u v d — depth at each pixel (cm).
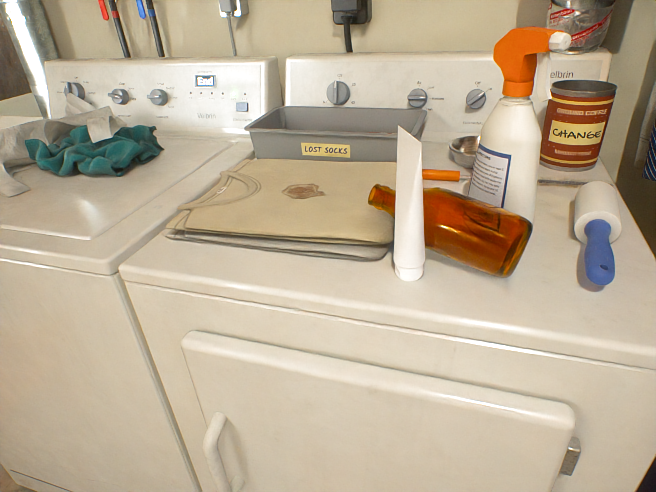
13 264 68.7
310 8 107.1
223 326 59.7
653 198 105.4
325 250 57.2
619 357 43.0
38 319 75.0
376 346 52.7
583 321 45.5
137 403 79.6
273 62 103.3
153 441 85.5
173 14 118.5
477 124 92.6
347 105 100.1
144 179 86.9
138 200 78.3
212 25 116.8
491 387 50.5
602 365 44.3
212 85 105.5
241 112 105.1
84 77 116.6
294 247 58.5
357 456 59.6
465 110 92.7
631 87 95.3
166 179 86.2
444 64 91.8
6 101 194.6
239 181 76.3
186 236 63.3
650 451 48.1
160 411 78.5
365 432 56.3
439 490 57.8
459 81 91.7
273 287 53.7
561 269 53.5
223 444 69.2
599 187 60.6
